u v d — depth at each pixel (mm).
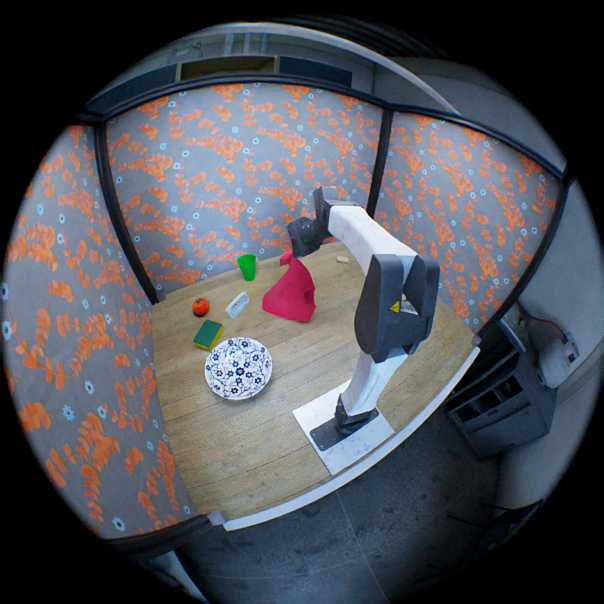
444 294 847
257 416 511
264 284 863
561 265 401
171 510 209
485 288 624
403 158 700
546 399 454
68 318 184
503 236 461
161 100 222
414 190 753
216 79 247
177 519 199
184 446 419
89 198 246
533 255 355
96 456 127
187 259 753
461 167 479
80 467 75
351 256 1046
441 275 827
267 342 675
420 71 408
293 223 485
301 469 419
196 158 480
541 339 658
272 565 475
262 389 566
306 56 510
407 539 567
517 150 195
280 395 558
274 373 603
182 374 568
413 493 836
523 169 227
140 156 347
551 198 170
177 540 120
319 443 453
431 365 633
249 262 857
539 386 525
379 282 195
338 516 780
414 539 551
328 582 353
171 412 479
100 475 107
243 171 612
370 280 213
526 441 475
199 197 599
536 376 573
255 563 472
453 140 426
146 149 342
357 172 835
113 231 433
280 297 708
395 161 748
